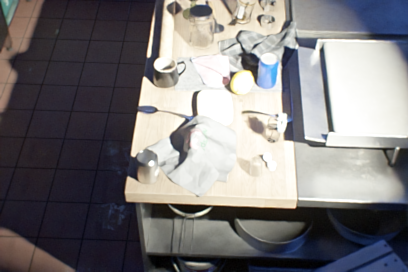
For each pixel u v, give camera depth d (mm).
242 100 2183
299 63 2153
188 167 1933
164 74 2163
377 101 1991
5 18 3583
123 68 3629
